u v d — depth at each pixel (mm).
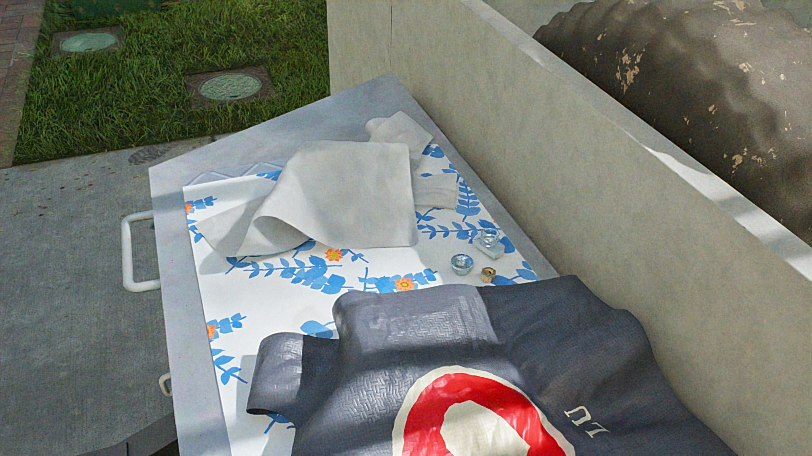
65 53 2955
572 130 625
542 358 520
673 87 539
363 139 836
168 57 2984
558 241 692
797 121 484
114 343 1610
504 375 510
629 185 559
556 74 639
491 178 818
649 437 475
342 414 441
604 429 485
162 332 1643
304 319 580
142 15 3343
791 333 426
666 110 550
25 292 1744
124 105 2560
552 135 661
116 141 2330
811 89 496
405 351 482
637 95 582
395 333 493
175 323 573
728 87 503
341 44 1394
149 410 1456
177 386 519
